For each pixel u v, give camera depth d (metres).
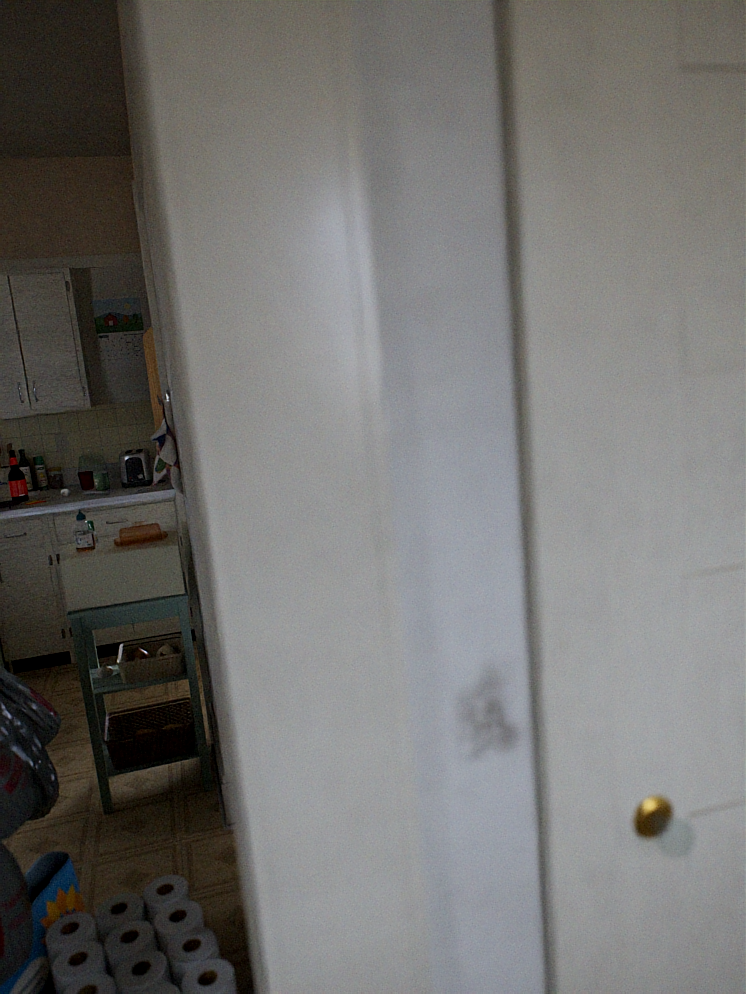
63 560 2.739
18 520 4.144
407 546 0.936
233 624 0.843
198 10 0.734
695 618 1.069
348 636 0.881
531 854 1.061
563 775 1.029
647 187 0.942
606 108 0.911
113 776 3.186
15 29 2.697
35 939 2.003
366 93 0.836
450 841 1.023
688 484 1.041
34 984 1.957
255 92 0.759
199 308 0.779
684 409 1.020
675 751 1.098
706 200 0.978
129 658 3.108
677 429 1.010
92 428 4.726
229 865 2.577
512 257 0.908
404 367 0.898
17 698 2.323
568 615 0.990
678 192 0.954
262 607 0.849
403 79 0.844
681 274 0.986
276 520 0.837
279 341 0.806
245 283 0.787
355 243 0.810
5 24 2.651
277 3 0.751
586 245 0.912
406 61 0.841
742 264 1.007
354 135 0.791
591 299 0.925
